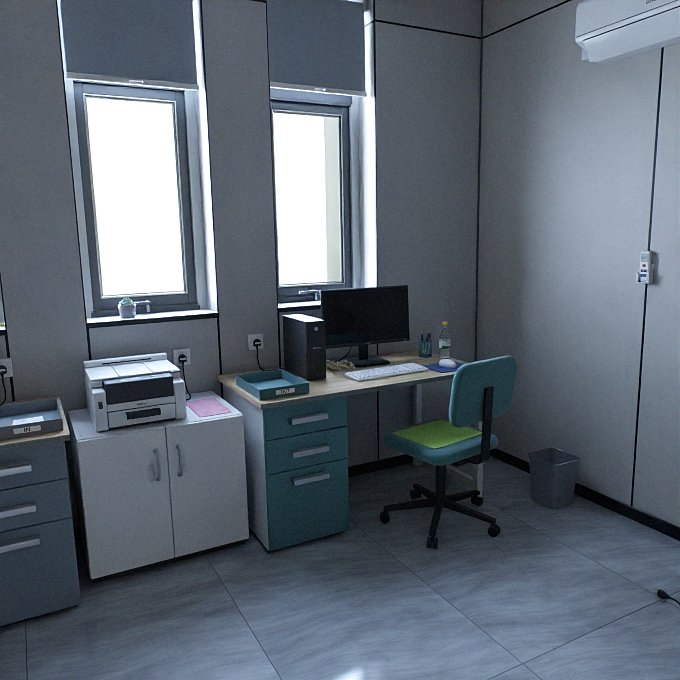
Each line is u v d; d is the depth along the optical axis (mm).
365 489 3477
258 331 3256
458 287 3854
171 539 2654
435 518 2896
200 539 2718
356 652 2121
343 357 3438
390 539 2901
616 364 3050
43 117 2641
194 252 3228
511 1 3429
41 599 2309
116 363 2814
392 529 2999
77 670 2061
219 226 3074
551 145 3278
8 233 2641
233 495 2763
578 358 3257
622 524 3001
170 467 2605
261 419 2669
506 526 3006
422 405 3853
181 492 2644
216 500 2727
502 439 3852
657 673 1991
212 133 2991
